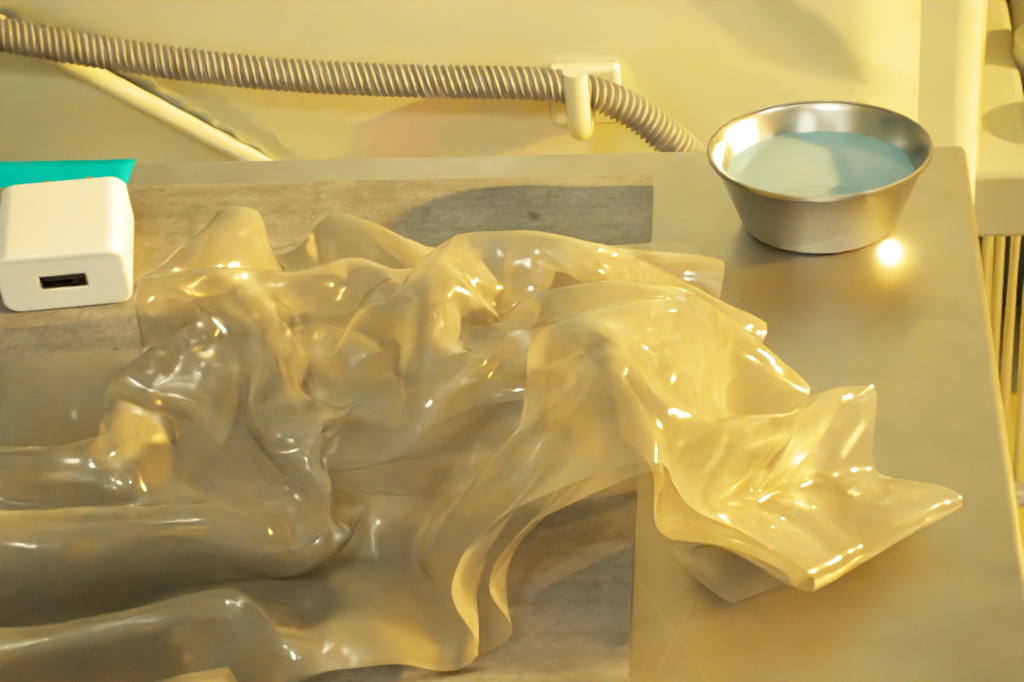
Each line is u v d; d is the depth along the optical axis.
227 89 1.061
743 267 0.790
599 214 0.818
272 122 1.071
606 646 0.645
